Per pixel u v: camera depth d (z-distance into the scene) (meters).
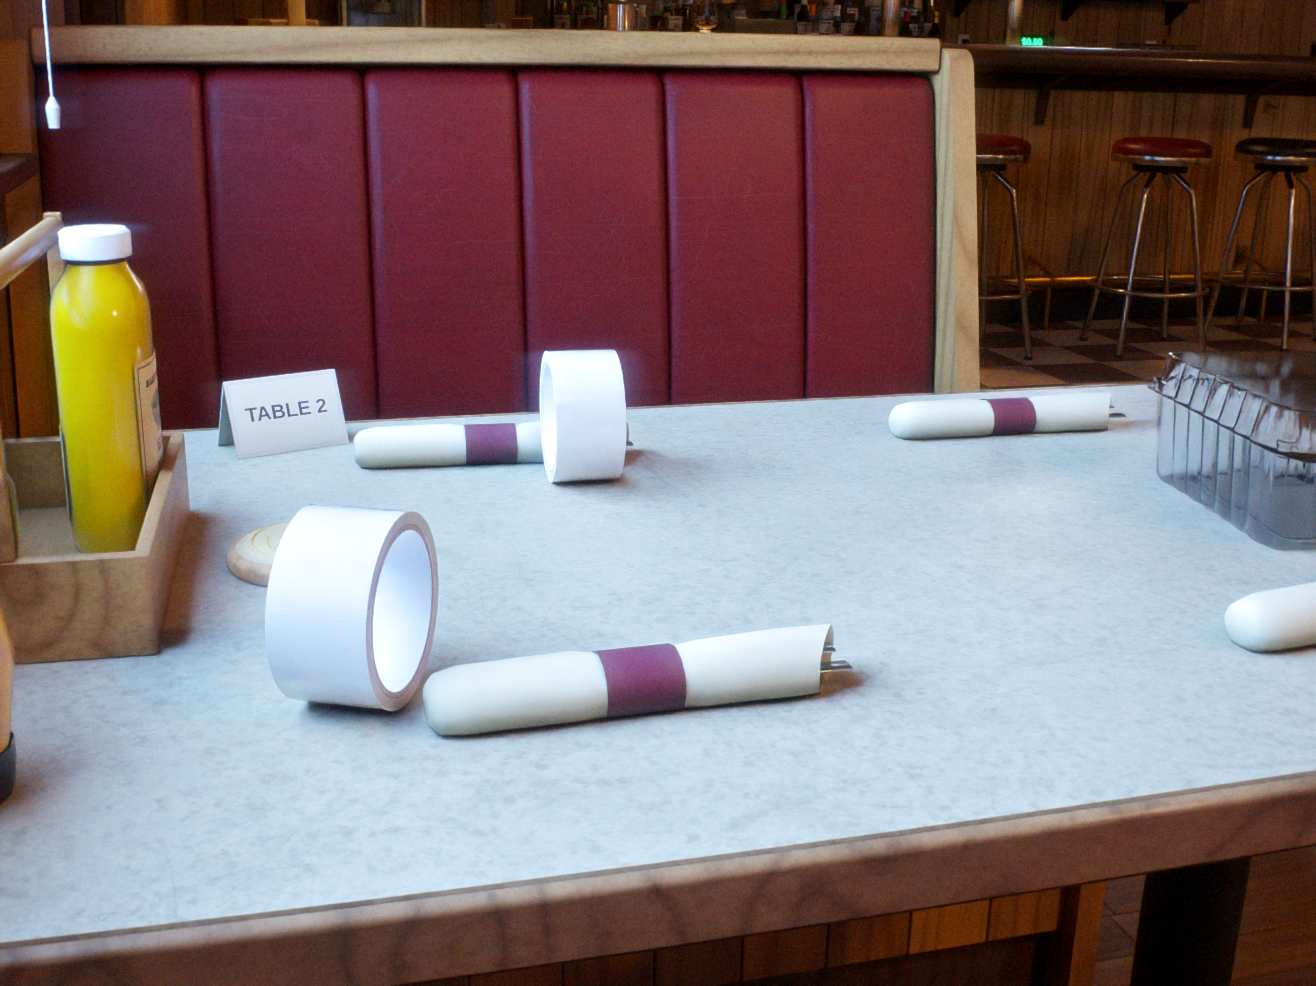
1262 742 0.671
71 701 0.691
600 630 0.790
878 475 1.086
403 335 1.726
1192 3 8.373
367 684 0.651
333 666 0.648
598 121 1.753
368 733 0.666
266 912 0.527
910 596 0.846
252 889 0.541
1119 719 0.693
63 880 0.542
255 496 1.010
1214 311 6.270
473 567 0.881
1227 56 5.573
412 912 0.532
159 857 0.560
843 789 0.624
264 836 0.577
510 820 0.594
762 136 1.809
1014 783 0.631
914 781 0.631
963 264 1.855
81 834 0.575
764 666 0.695
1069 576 0.883
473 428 1.089
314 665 0.650
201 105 1.637
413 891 0.542
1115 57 5.430
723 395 1.846
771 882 0.568
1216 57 5.552
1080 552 0.926
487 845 0.575
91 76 1.601
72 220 1.609
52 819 0.585
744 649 0.697
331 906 0.533
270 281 1.675
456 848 0.572
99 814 0.590
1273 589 0.866
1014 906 1.655
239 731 0.665
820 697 0.712
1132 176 5.997
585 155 1.753
